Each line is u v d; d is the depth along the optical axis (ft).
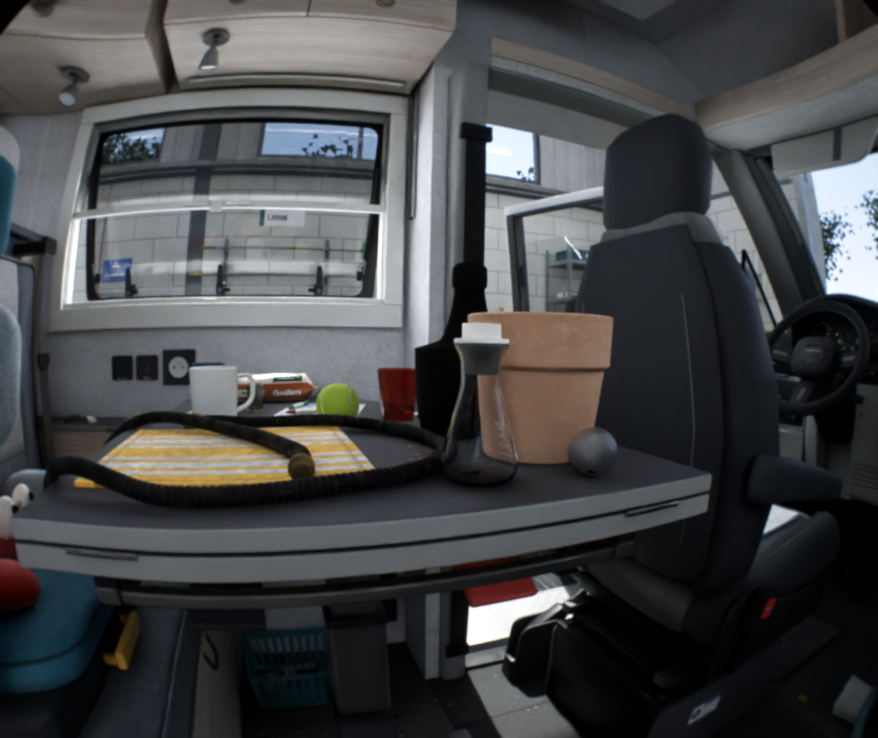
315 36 2.729
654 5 3.155
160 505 0.968
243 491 1.024
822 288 4.308
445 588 1.093
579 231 17.261
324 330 3.883
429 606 3.638
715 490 2.082
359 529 0.996
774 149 3.471
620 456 1.604
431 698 3.419
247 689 3.250
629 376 2.624
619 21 4.452
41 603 1.013
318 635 4.017
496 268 16.266
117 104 2.955
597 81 3.503
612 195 2.771
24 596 0.943
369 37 2.822
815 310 3.570
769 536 2.721
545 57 3.330
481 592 1.232
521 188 16.024
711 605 2.152
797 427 4.143
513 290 7.245
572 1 4.361
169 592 0.892
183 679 1.438
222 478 1.204
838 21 2.248
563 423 1.483
